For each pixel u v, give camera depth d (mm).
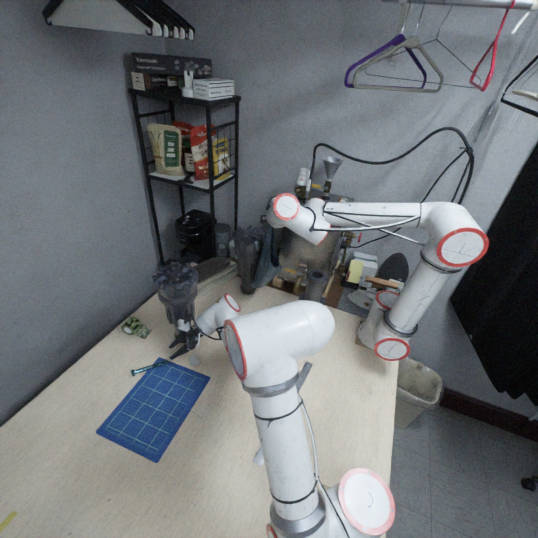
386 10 1080
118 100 1300
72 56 1078
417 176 1334
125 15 798
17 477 780
